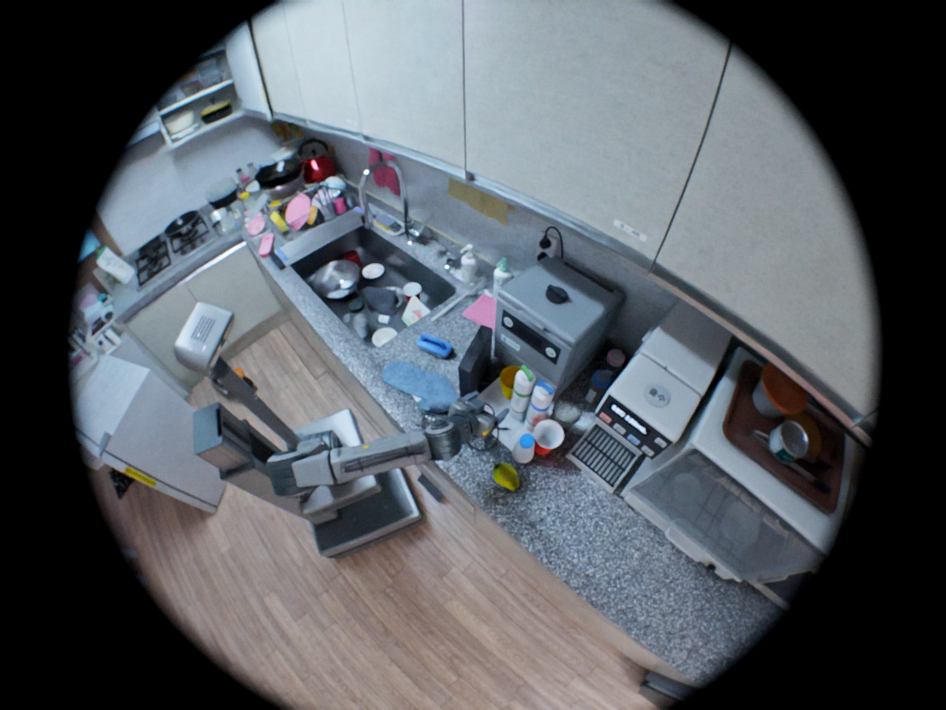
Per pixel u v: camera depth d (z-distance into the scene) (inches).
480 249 53.76
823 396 15.26
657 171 16.70
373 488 45.51
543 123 19.90
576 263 41.28
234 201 70.16
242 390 34.28
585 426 39.99
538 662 47.16
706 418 23.29
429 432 27.81
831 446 20.67
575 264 41.50
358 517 54.63
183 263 61.54
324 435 40.57
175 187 63.74
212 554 55.63
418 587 55.82
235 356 87.24
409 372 43.85
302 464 25.64
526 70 17.89
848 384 13.52
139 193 56.78
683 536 28.49
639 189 18.27
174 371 71.78
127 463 39.66
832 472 19.24
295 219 62.78
